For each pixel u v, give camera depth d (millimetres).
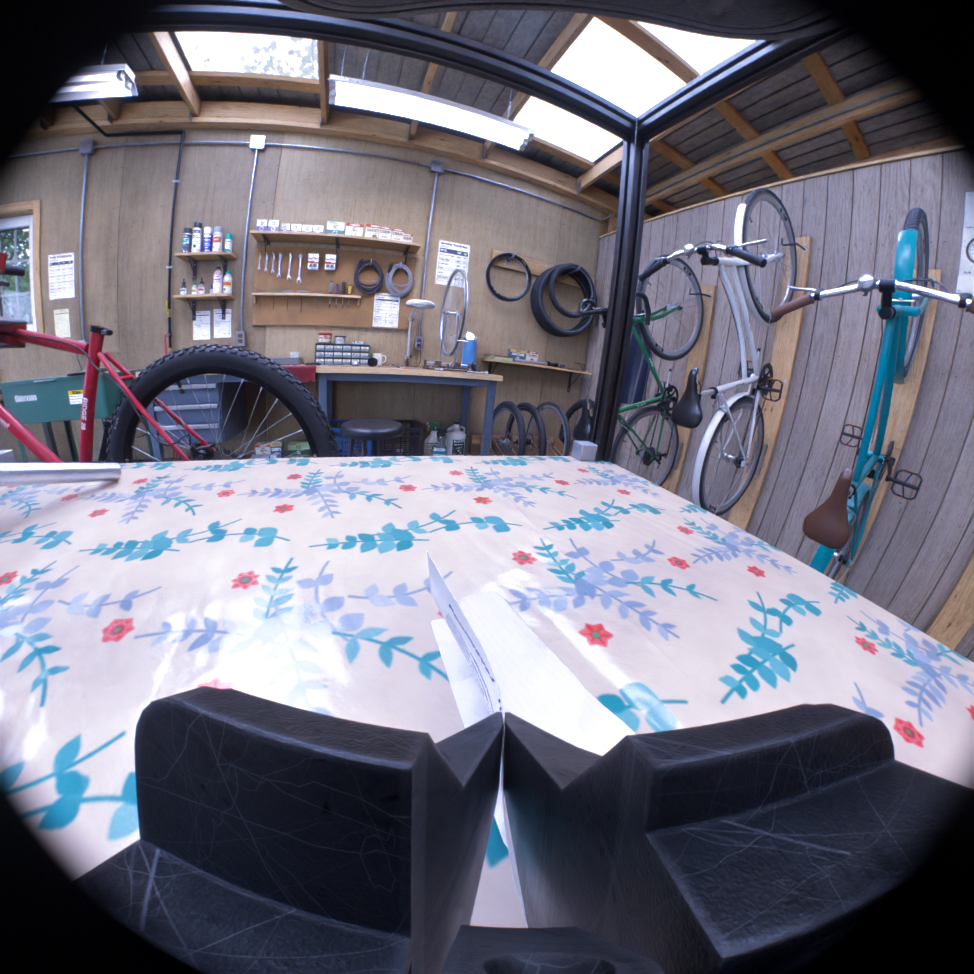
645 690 173
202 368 621
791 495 1517
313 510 352
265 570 240
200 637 162
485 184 2263
